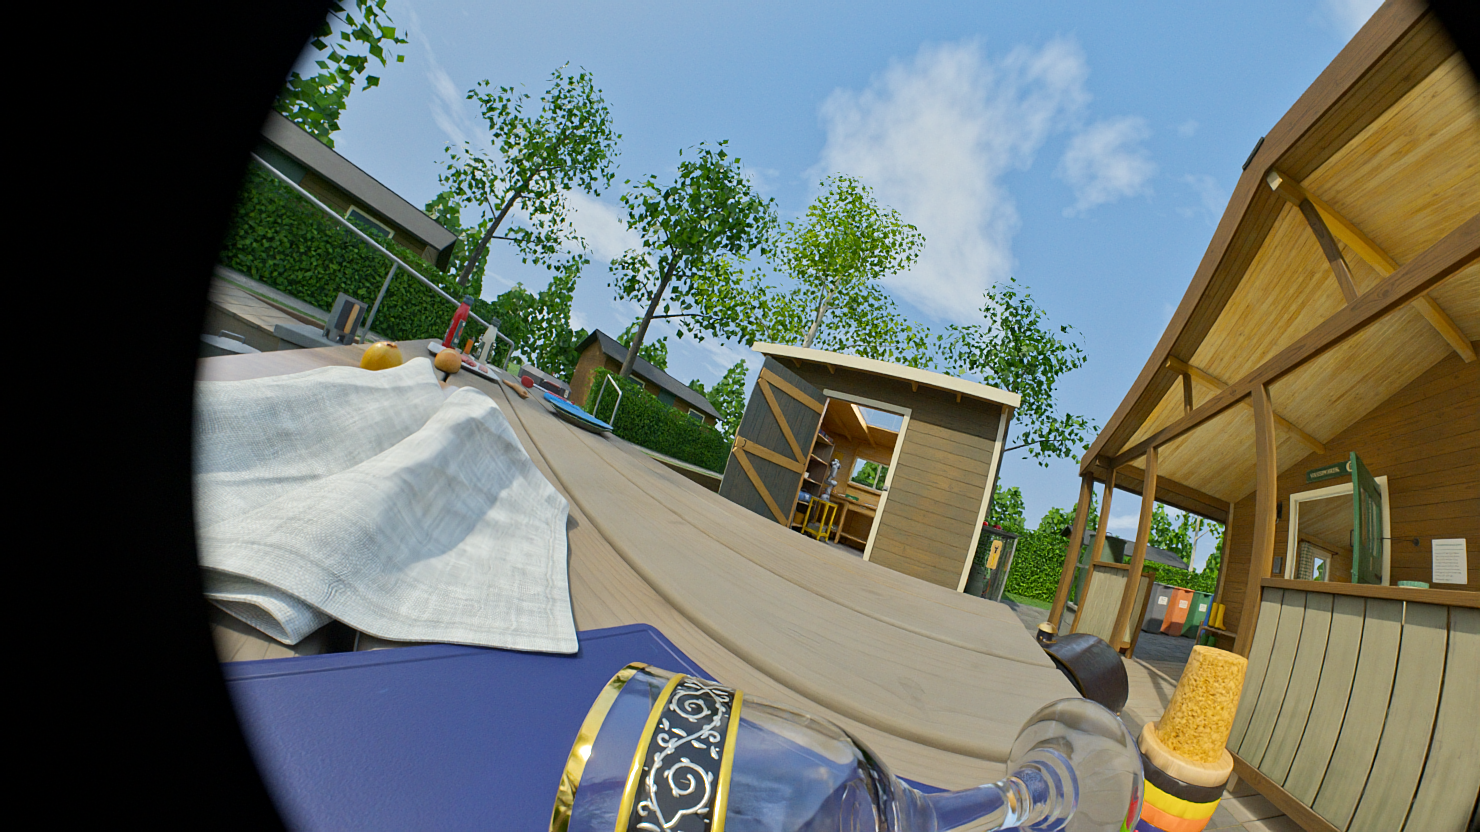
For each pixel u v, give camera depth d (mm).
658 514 283
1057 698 152
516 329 2461
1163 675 1851
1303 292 636
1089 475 3374
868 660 169
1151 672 1958
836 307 7740
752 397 3387
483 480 71
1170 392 1953
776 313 6062
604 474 306
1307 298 633
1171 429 1811
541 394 747
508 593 54
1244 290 958
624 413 5222
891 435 6289
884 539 3761
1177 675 1815
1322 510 1386
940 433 3897
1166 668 2048
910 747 93
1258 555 718
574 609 78
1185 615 3774
